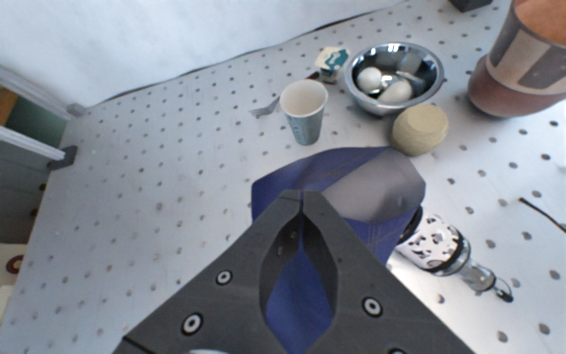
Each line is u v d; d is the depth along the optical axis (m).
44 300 0.383
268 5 0.465
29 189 0.795
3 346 0.363
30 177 0.808
